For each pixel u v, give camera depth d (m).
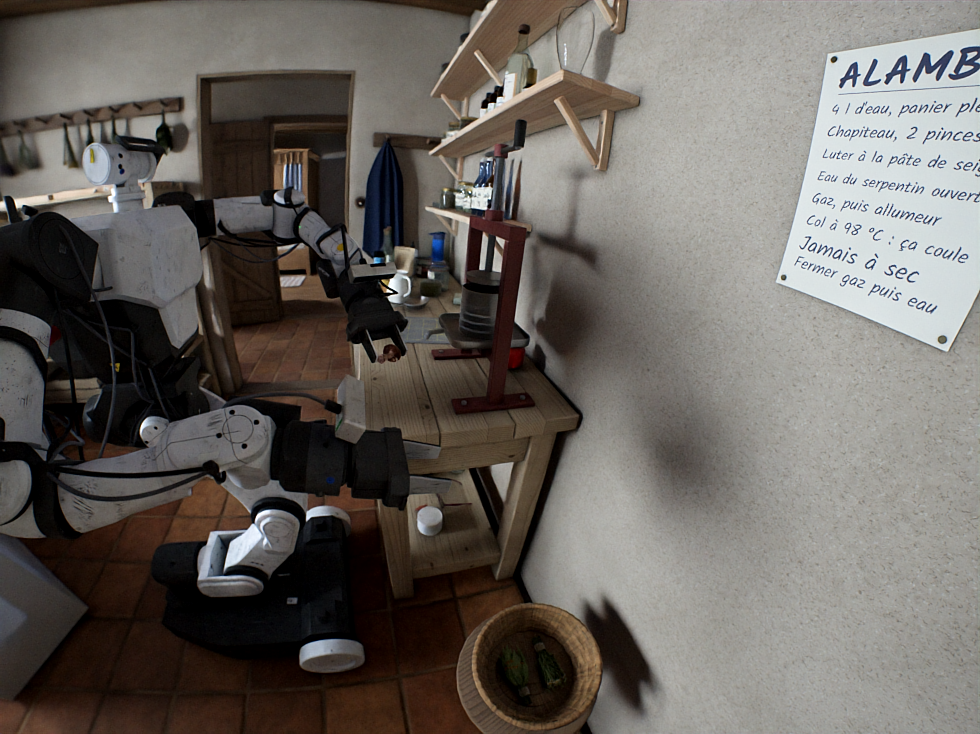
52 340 0.340
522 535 1.073
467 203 1.287
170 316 0.463
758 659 0.330
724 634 0.395
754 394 0.396
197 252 0.542
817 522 0.295
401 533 0.892
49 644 0.528
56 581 0.668
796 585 0.305
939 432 0.181
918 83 0.154
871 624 0.210
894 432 0.221
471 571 1.224
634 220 0.604
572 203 0.801
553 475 0.977
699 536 0.475
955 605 0.144
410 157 1.787
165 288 0.432
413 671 0.851
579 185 0.763
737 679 0.353
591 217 0.734
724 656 0.385
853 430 0.264
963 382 0.163
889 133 0.190
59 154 1.058
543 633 0.648
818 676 0.246
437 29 1.459
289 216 0.729
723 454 0.444
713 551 0.444
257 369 2.401
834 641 0.242
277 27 1.215
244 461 0.305
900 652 0.175
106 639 0.644
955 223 0.156
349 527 1.232
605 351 0.730
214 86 2.120
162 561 0.702
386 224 1.874
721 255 0.433
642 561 0.604
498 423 0.759
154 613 0.783
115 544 0.948
